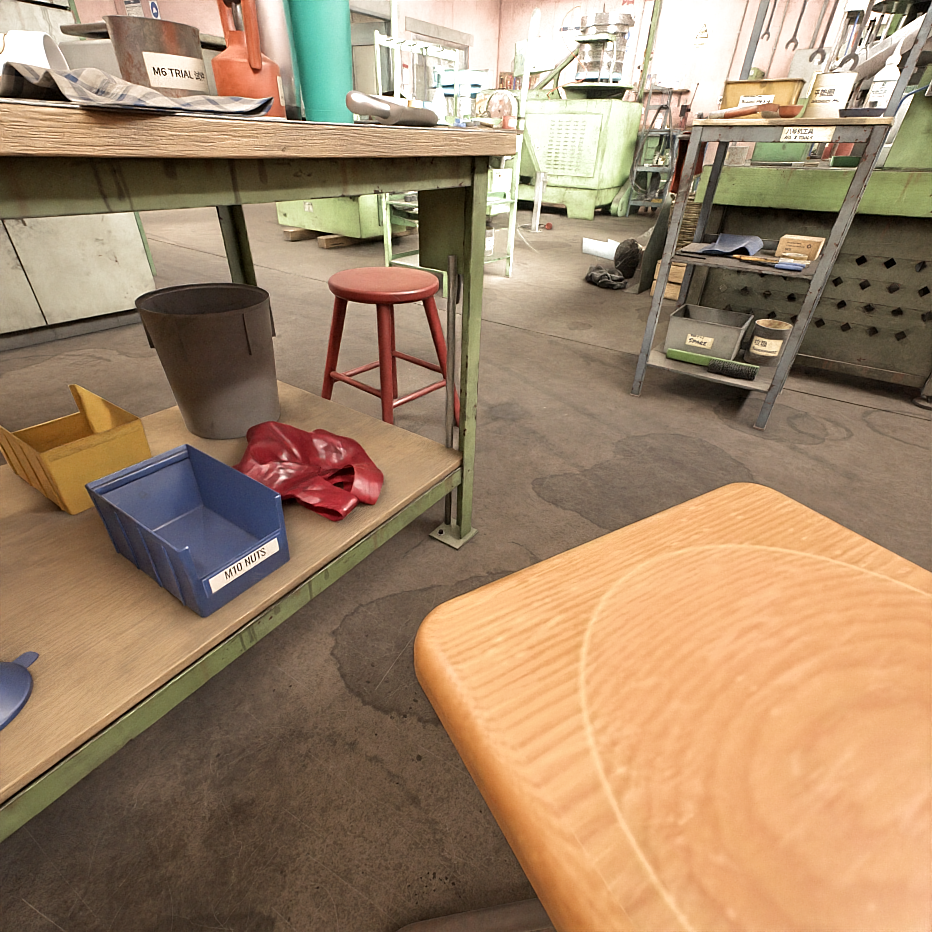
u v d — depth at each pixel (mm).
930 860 285
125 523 703
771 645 396
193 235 4257
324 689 853
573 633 389
